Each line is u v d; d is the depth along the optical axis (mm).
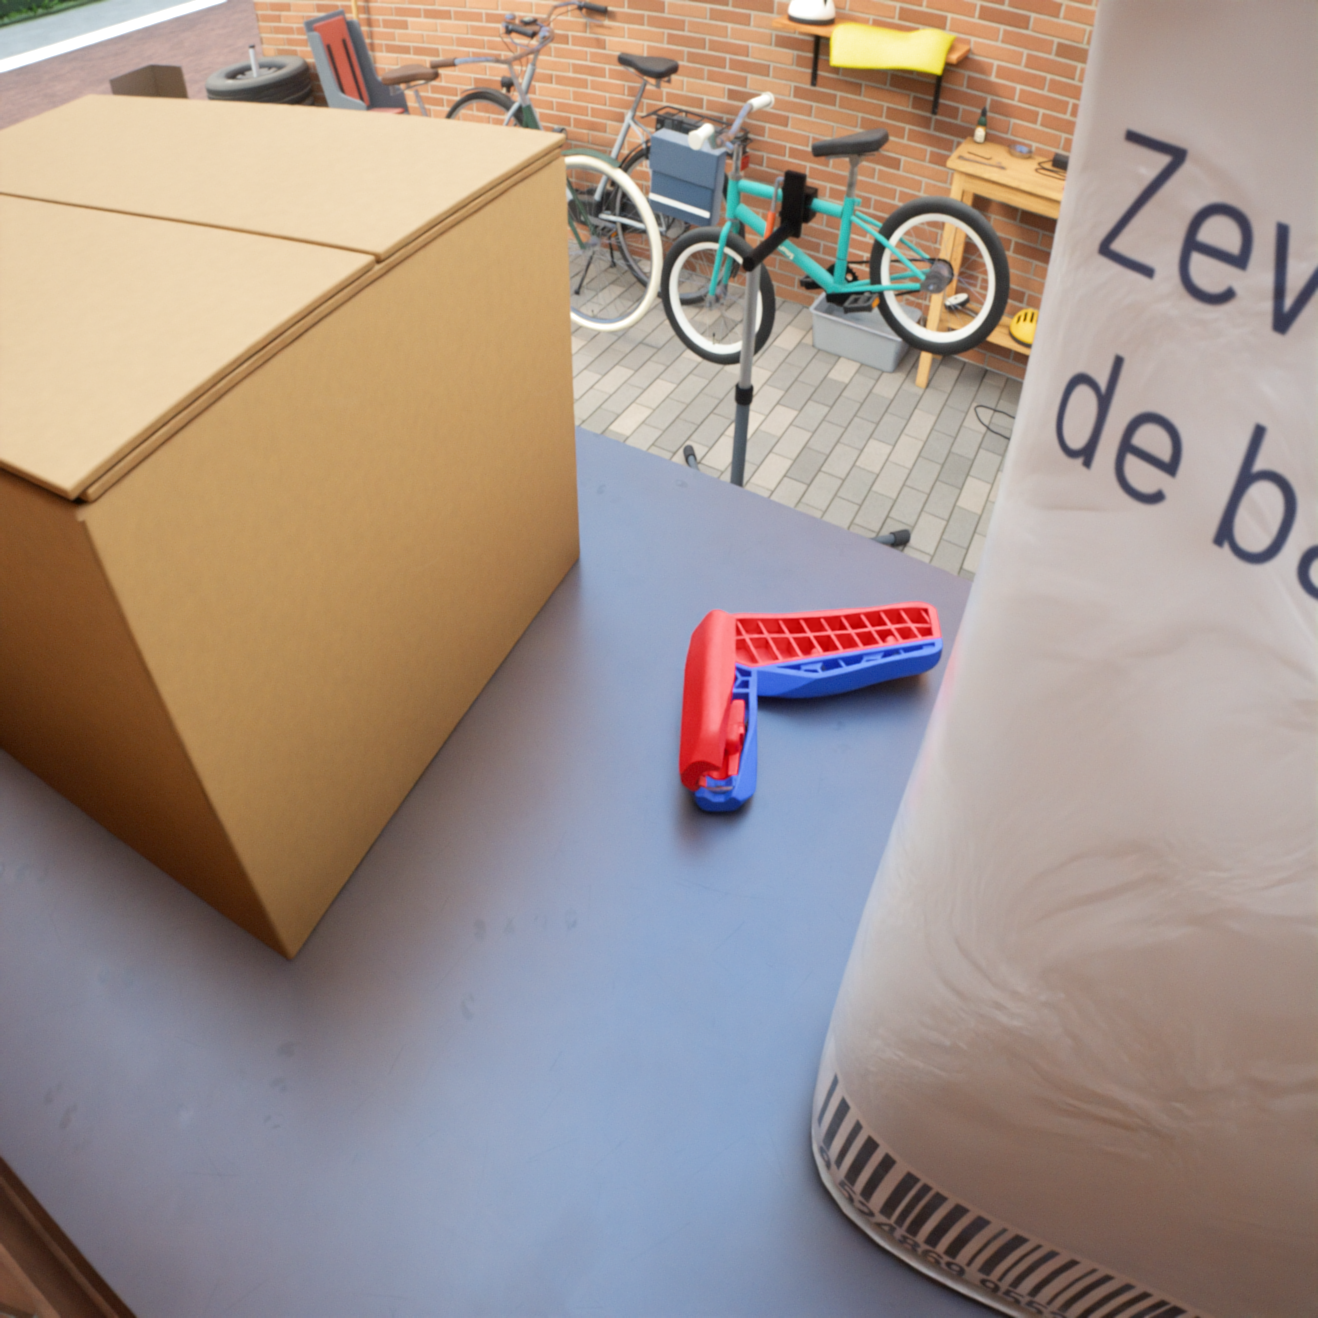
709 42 3671
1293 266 92
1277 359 96
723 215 4164
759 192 2337
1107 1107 149
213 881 286
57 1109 259
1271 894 113
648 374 3770
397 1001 291
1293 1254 149
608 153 4267
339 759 294
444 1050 281
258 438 218
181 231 257
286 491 234
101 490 177
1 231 271
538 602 406
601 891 320
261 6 4742
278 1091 269
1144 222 100
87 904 308
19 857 320
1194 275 98
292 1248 239
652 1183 256
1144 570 113
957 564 3016
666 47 3782
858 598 418
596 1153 261
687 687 351
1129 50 93
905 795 191
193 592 212
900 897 178
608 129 4185
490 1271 238
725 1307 233
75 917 305
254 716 248
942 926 164
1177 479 107
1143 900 127
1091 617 121
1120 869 128
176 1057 274
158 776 249
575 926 311
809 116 3655
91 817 331
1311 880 109
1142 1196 160
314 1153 258
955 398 3718
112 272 240
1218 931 120
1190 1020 130
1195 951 124
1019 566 130
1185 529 108
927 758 168
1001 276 2117
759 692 373
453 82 4449
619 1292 236
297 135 318
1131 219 101
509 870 325
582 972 300
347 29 3658
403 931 308
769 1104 271
